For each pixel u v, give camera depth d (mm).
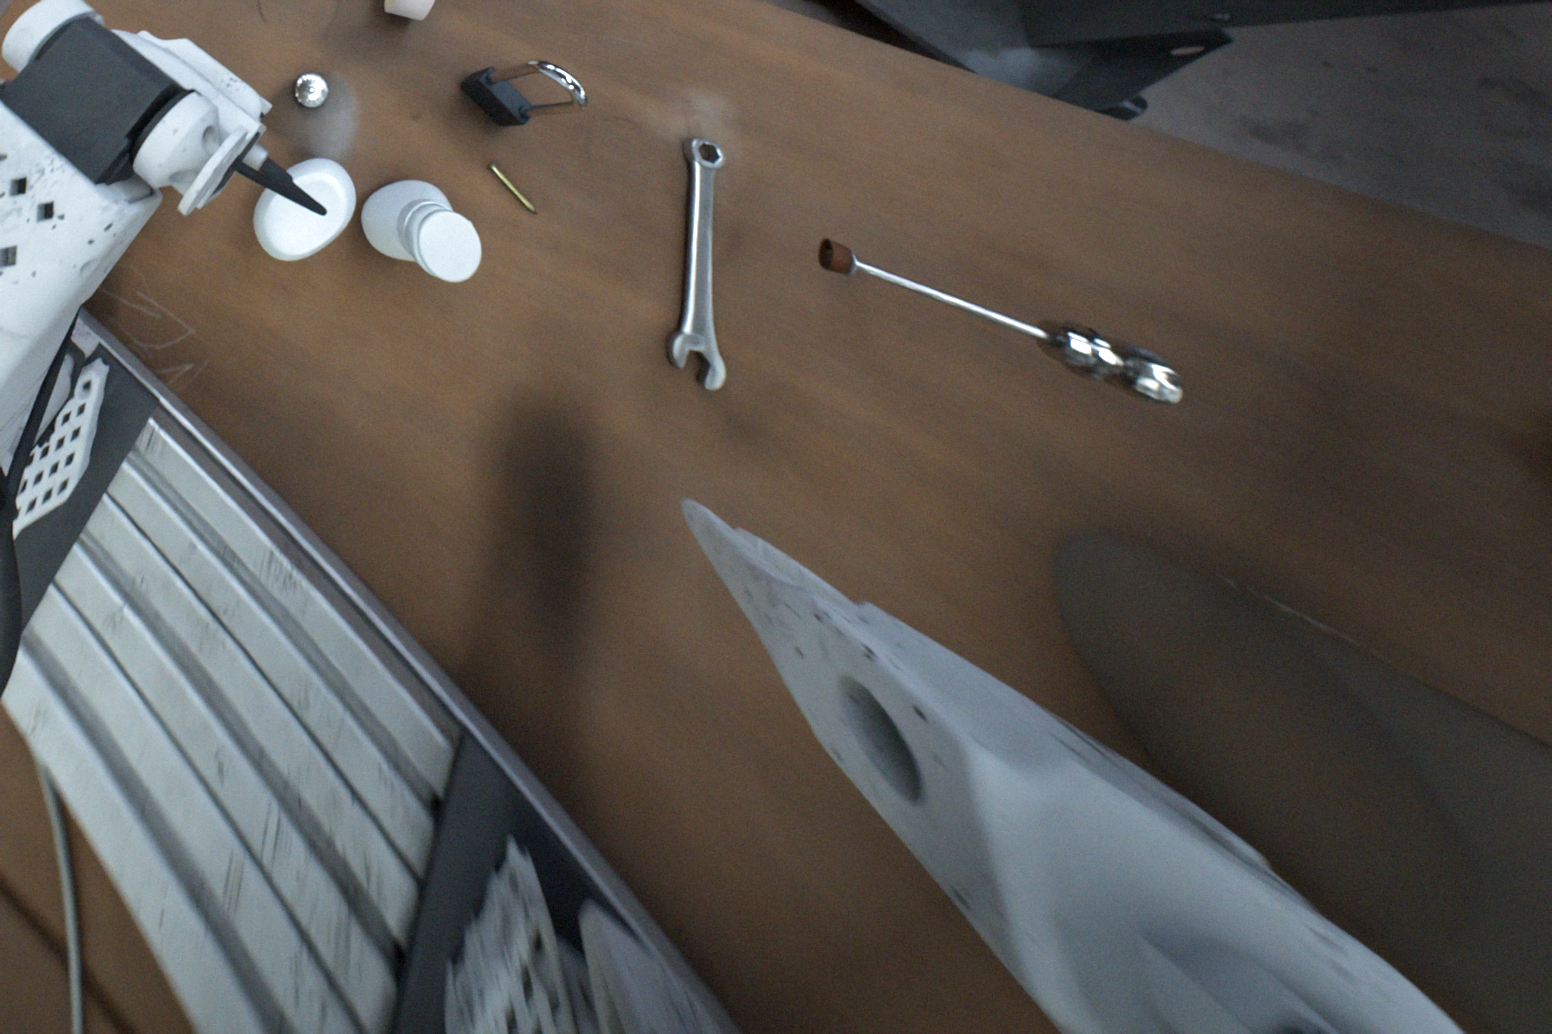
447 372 328
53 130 99
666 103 388
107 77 102
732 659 289
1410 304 352
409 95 391
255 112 176
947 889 131
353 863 240
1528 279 358
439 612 292
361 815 244
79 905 266
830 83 393
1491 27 1287
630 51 402
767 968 263
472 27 410
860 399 326
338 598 271
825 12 1303
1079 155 377
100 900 266
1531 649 308
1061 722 148
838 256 290
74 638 261
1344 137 1208
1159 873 126
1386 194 1173
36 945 263
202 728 251
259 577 266
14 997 260
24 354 93
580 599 294
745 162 373
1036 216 363
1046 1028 264
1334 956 125
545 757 277
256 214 257
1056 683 293
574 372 328
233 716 257
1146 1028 121
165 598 264
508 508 306
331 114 385
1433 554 316
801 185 368
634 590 296
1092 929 124
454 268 240
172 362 331
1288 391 336
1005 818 127
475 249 243
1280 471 324
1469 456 330
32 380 101
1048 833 127
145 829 244
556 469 312
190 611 263
